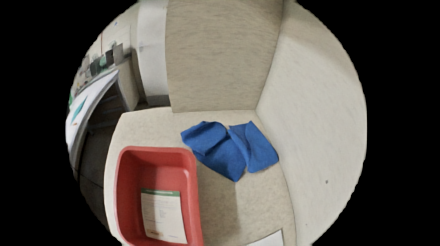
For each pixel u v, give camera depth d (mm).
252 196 168
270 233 111
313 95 119
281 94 199
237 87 251
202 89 241
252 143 226
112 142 194
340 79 56
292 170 173
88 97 370
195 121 267
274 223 126
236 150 224
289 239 86
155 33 761
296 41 110
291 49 132
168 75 198
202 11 103
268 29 136
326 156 97
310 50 91
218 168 195
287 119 191
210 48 171
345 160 57
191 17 111
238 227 127
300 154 157
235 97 273
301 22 67
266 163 196
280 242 84
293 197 153
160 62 1097
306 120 142
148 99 1493
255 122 285
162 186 161
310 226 70
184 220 128
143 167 176
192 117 274
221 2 87
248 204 157
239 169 196
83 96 392
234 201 161
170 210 134
